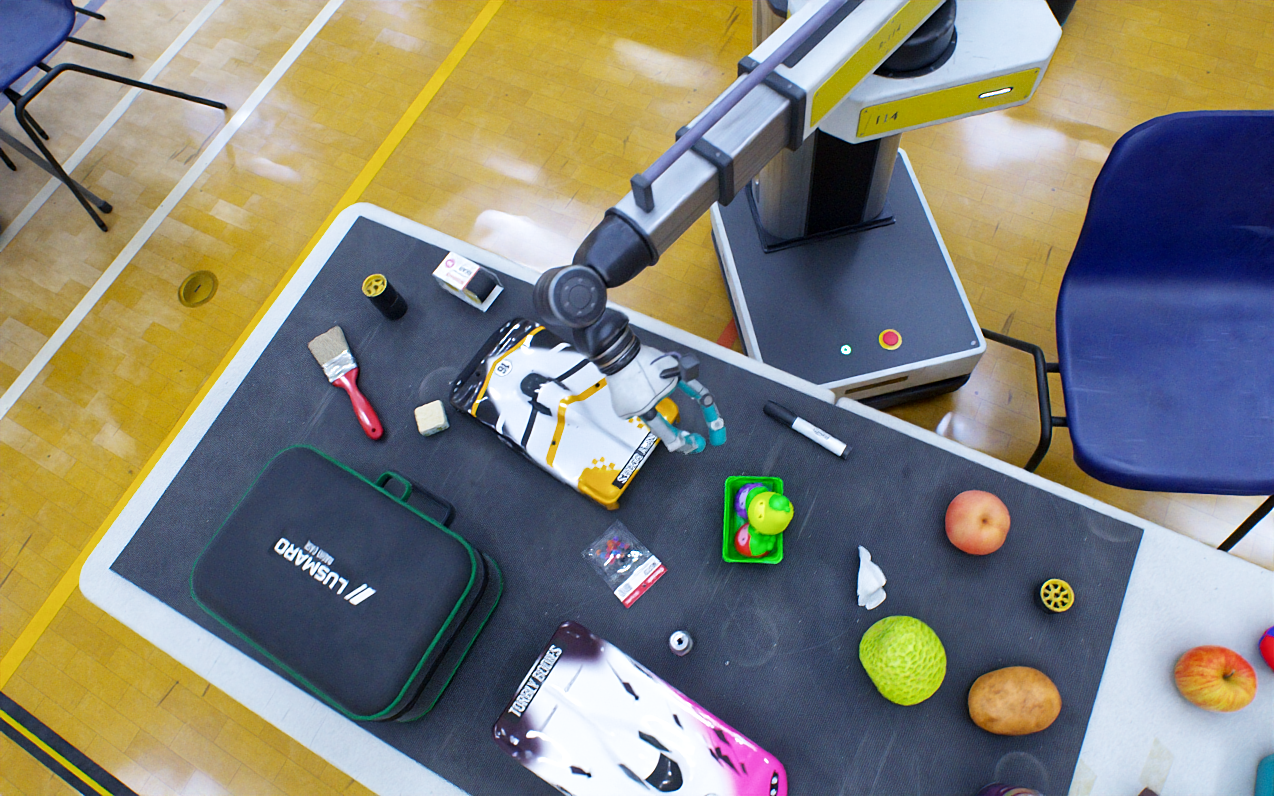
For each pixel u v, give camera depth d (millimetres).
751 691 999
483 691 1036
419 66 2528
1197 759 917
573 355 1161
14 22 2161
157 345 2221
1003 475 1068
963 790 929
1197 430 1348
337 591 958
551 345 1173
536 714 967
